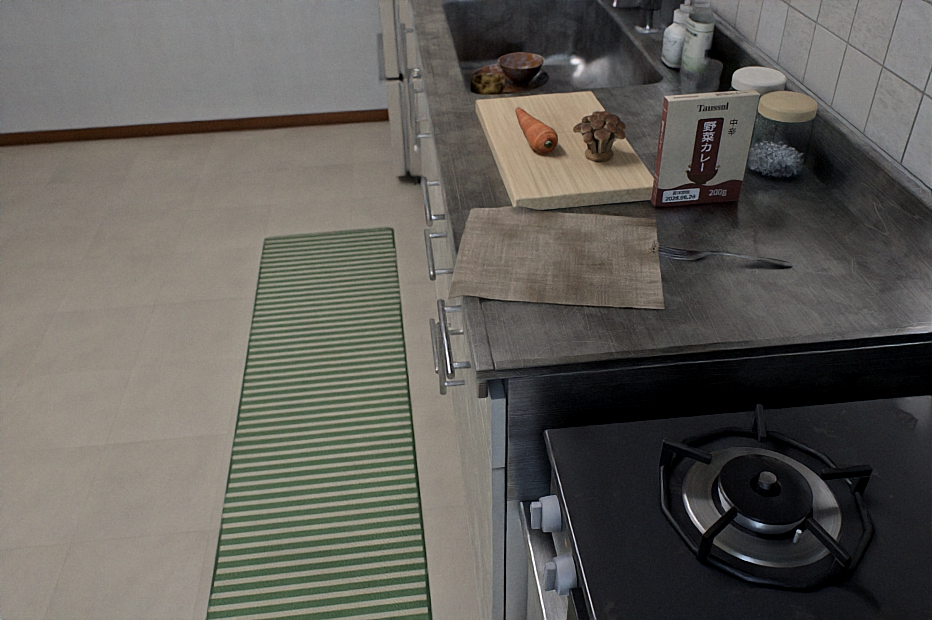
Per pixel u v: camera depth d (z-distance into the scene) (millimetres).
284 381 2265
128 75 3506
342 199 3135
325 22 3456
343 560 1774
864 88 1191
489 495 1096
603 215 1216
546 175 1277
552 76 2245
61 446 2089
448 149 1416
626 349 960
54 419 2173
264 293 2620
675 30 1683
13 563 1798
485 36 2246
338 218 3015
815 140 1295
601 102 1576
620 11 2056
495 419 983
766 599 734
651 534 795
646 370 955
